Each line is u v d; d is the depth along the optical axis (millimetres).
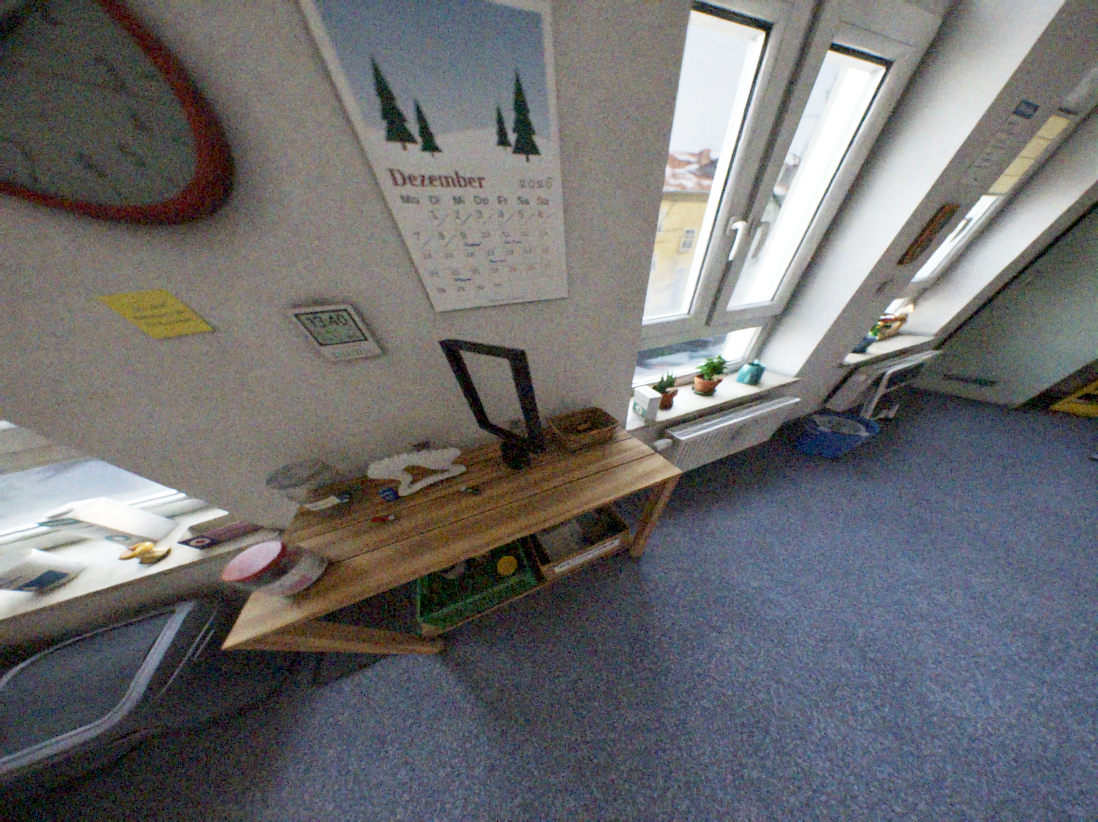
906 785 580
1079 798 553
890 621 836
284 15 270
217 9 256
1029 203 1348
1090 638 768
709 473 1478
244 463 559
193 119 268
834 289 1088
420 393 608
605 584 996
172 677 570
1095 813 537
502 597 897
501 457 712
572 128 410
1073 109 1105
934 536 1069
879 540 1070
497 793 608
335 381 521
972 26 670
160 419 453
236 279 379
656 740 660
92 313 349
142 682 537
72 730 499
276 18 269
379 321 482
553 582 1016
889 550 1032
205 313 389
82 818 619
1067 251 1459
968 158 789
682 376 1334
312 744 695
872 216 928
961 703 678
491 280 502
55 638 669
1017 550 998
